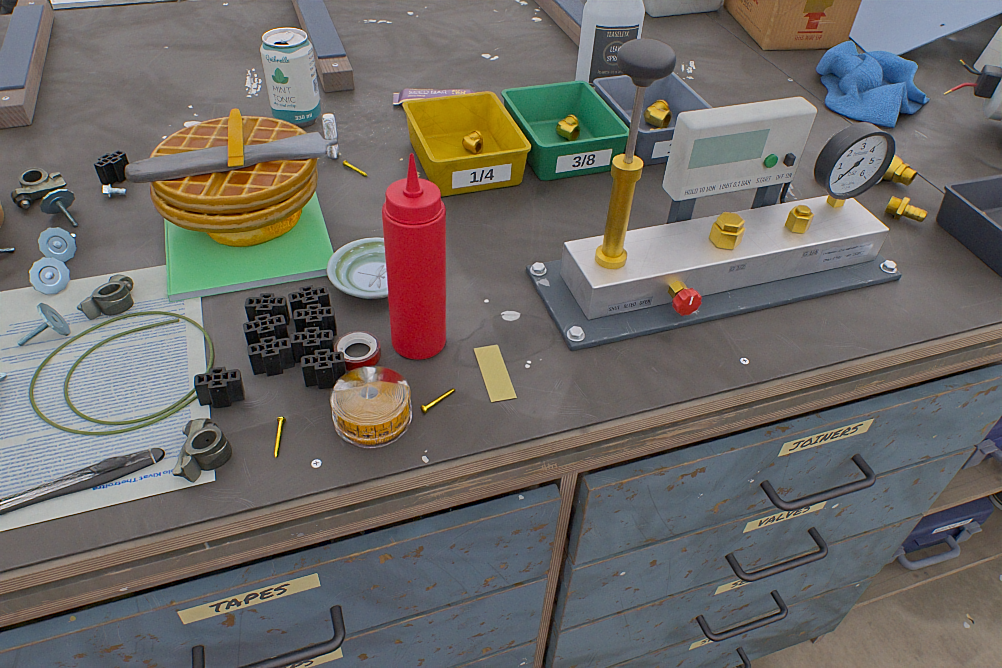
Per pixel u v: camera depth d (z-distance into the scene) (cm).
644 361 72.8
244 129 85.7
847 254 82.3
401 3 135.6
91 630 62.6
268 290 77.9
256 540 61.6
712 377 71.7
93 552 56.3
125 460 60.7
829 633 149.1
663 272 74.6
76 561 55.8
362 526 66.5
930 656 146.7
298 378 69.3
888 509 105.5
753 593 110.6
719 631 117.3
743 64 123.2
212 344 71.9
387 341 73.2
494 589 82.0
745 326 77.1
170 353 70.7
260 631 71.7
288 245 81.9
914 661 145.8
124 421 64.3
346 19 129.4
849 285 81.5
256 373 69.2
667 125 105.2
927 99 115.3
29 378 67.7
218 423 65.1
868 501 100.9
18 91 99.7
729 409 73.3
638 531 84.0
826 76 119.0
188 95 107.3
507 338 74.3
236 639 71.2
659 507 81.8
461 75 115.7
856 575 121.1
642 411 68.3
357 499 62.0
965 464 119.9
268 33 96.6
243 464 62.1
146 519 58.1
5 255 80.1
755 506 89.9
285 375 69.5
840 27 126.4
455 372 70.7
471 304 77.7
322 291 74.6
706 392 70.2
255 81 111.3
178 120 102.1
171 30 123.0
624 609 98.2
